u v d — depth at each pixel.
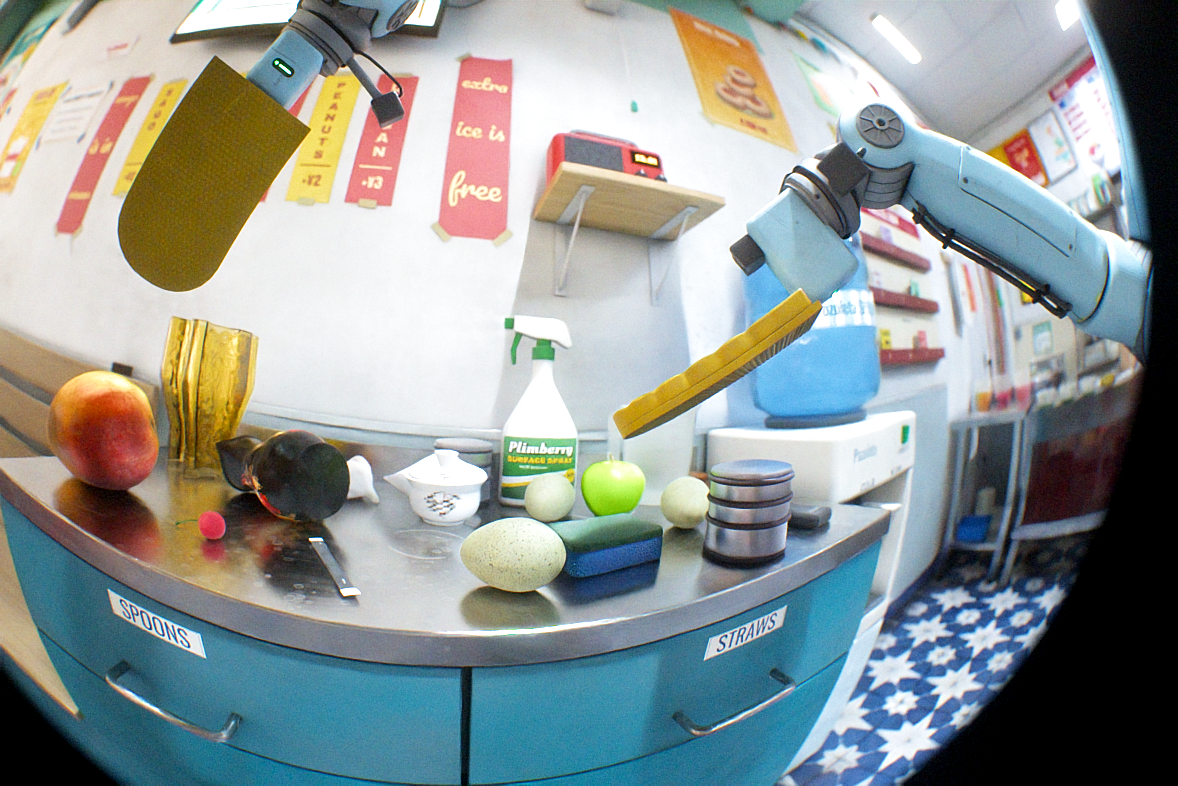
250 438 0.372
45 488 0.132
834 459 0.373
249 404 0.542
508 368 0.650
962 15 0.823
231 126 0.216
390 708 0.140
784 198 0.239
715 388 0.251
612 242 0.757
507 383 0.642
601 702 0.162
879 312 0.882
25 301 0.446
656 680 0.172
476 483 0.382
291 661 0.140
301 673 0.138
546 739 0.145
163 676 0.098
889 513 0.241
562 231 0.737
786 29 1.318
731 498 0.269
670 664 0.178
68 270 0.505
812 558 0.215
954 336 1.032
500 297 0.683
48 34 0.617
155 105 0.650
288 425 0.550
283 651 0.142
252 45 0.745
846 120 0.201
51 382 0.393
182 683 0.102
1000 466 0.720
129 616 0.111
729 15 1.194
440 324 0.650
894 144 0.171
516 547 0.226
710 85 0.986
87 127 0.591
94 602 0.102
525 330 0.551
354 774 0.104
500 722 0.148
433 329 0.645
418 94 0.776
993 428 0.856
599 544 0.265
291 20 0.257
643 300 0.734
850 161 0.149
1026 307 1.149
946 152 0.144
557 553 0.229
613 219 0.711
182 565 0.155
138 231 0.203
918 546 0.696
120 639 0.097
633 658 0.177
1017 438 0.495
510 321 0.559
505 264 0.702
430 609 0.194
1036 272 0.092
